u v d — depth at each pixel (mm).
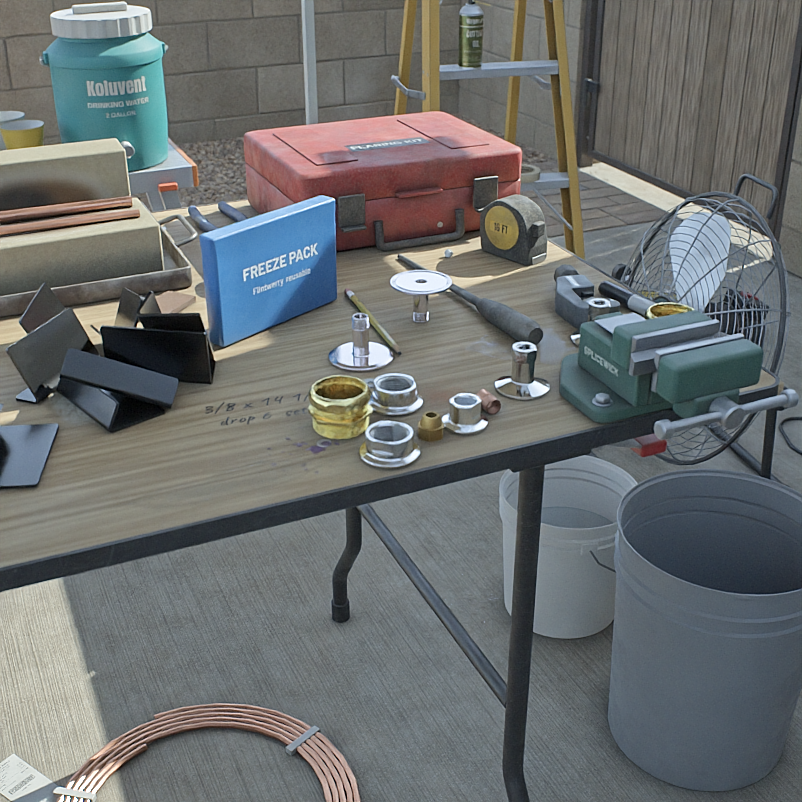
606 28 4004
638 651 1472
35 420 955
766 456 1937
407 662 1761
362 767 1563
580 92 4197
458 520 2122
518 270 1273
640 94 3895
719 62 3478
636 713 1521
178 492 851
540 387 995
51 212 1236
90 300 1186
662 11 3689
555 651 1783
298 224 1110
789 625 1370
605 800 1506
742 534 1614
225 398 991
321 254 1150
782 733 1508
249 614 1870
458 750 1591
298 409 972
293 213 1100
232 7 4508
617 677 1553
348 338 1106
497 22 4639
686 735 1473
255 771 1556
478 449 908
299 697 1690
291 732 1614
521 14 3204
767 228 1938
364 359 1051
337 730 1628
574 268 1212
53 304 1096
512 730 1249
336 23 4718
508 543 1794
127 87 2375
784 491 1549
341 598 1829
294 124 4838
